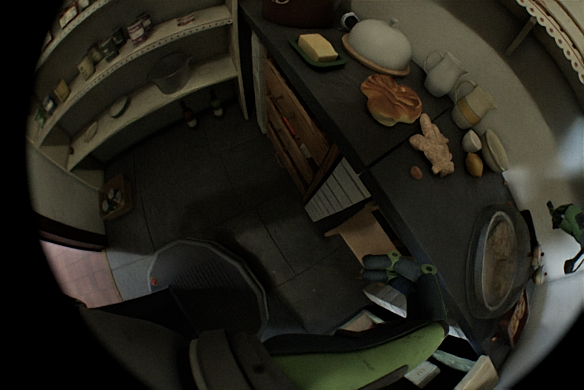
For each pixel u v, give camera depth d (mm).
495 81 354
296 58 382
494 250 241
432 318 58
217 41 774
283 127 741
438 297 74
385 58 414
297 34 452
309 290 750
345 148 313
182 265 446
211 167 947
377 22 405
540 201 272
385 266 124
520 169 348
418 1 433
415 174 282
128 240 479
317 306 704
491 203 330
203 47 741
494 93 373
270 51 427
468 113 388
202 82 726
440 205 281
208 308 386
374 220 812
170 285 367
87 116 303
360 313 706
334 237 950
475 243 236
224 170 966
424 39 504
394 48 395
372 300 740
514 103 319
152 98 589
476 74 404
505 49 277
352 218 792
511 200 375
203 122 1078
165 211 705
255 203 929
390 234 1038
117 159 665
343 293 777
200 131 1035
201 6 529
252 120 1197
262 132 1159
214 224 792
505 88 331
